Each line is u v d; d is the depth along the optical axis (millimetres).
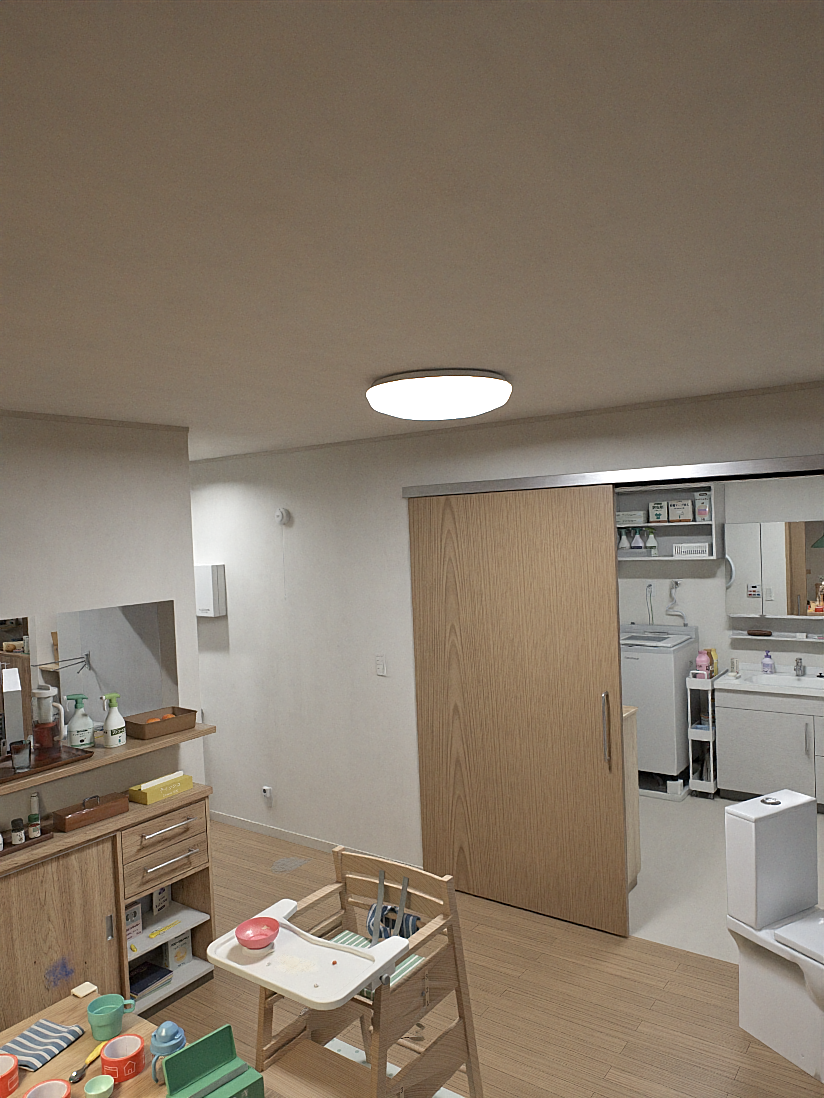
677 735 5268
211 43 794
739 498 5514
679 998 3081
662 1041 2829
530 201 1222
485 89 900
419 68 853
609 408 3503
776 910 2789
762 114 979
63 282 1511
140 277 1502
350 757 4514
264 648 4888
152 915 3337
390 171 1100
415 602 4137
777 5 767
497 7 756
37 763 2892
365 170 1093
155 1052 1717
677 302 1832
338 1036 2936
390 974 2135
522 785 3812
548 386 2904
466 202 1217
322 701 4621
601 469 3551
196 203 1178
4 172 1050
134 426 3359
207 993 3247
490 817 3927
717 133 1025
